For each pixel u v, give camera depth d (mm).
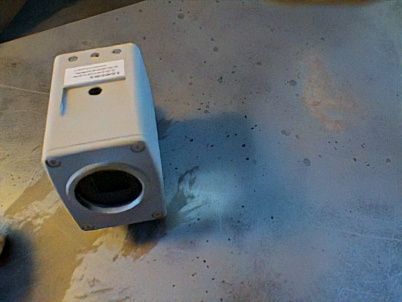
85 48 249
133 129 149
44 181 209
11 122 227
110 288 183
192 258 188
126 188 169
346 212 194
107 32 254
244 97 227
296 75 232
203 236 192
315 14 253
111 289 183
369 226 190
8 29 1458
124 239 193
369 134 212
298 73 233
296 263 184
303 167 206
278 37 246
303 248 187
